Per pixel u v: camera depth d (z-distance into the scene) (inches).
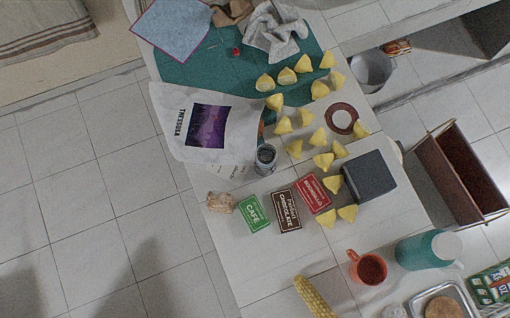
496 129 92.14
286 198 49.96
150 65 55.20
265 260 48.59
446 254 39.05
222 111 52.54
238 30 56.67
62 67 85.45
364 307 47.32
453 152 82.71
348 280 48.10
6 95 86.49
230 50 55.83
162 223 85.60
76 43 80.70
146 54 55.64
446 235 39.53
